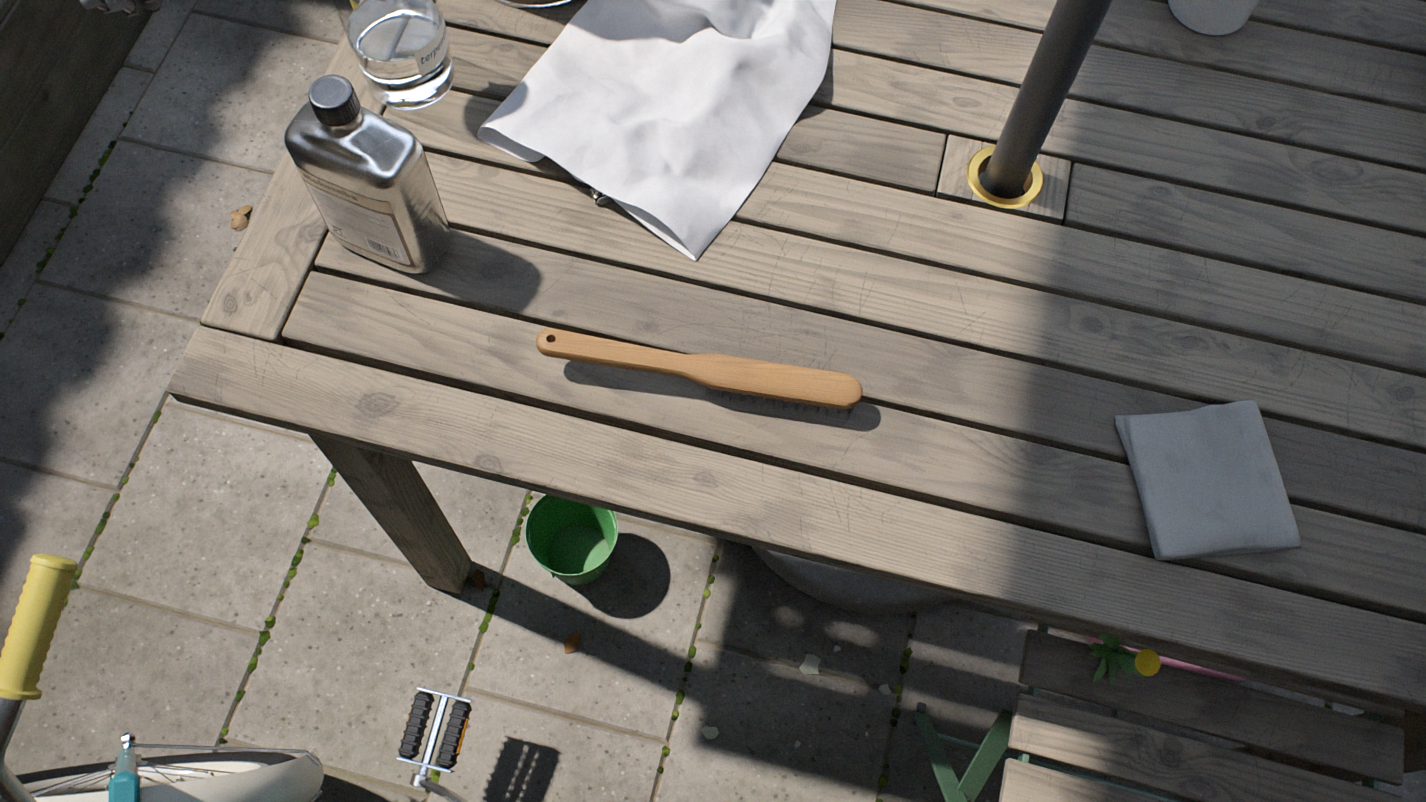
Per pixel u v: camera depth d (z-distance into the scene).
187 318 1.774
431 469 1.674
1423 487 0.897
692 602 1.600
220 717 1.521
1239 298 0.965
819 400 0.880
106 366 1.731
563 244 0.972
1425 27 1.095
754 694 1.550
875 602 1.549
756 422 0.908
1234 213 1.001
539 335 0.890
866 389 0.922
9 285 1.786
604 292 0.954
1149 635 0.844
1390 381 0.936
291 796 1.246
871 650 1.578
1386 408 0.925
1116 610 0.850
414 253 0.920
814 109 1.038
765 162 1.006
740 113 1.006
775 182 1.004
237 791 1.179
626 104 1.013
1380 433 0.916
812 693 1.552
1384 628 0.849
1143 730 1.073
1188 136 1.034
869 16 1.085
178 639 1.563
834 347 0.937
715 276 0.962
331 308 0.941
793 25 1.042
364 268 0.958
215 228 1.837
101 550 1.613
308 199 0.985
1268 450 0.893
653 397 0.915
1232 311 0.960
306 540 1.625
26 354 1.737
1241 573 0.874
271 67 1.975
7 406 1.700
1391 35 1.090
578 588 1.605
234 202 1.858
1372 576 0.866
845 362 0.932
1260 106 1.051
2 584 1.589
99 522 1.629
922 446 0.902
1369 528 0.882
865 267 0.969
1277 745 1.070
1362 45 1.084
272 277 0.952
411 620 1.581
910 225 0.988
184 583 1.596
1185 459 0.897
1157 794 1.508
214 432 1.691
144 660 1.550
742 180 0.999
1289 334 0.952
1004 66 1.063
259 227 0.972
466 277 0.957
